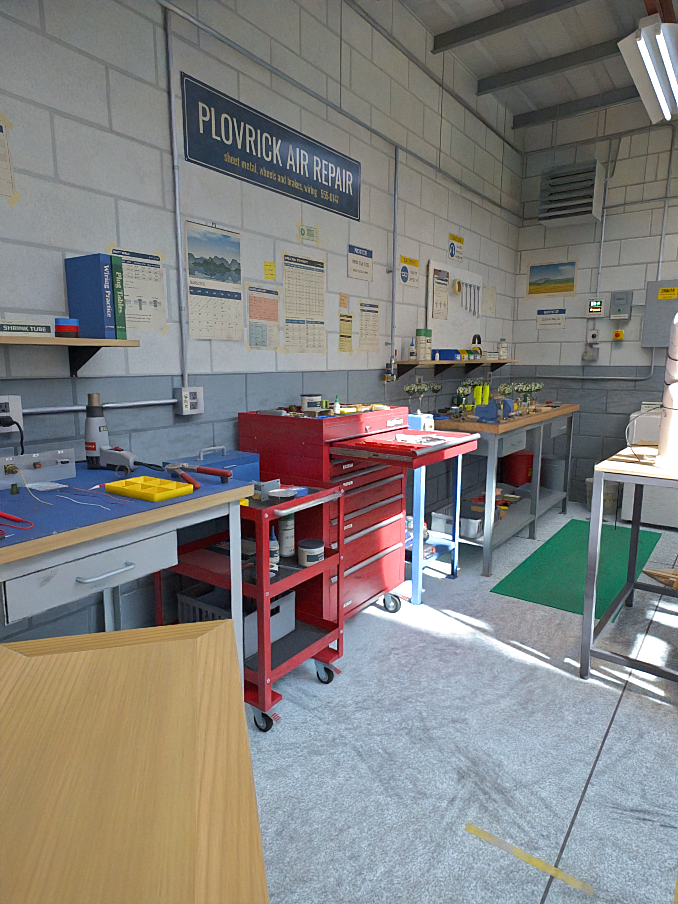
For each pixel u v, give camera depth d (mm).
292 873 1452
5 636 1811
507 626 2759
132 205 2015
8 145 1680
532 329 5152
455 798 1694
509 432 3430
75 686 924
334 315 3030
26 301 1759
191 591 2296
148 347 2120
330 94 2827
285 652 2108
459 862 1486
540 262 5042
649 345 4556
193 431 2331
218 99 2272
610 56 3637
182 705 873
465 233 4233
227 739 797
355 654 2490
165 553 1438
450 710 2105
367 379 3354
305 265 2795
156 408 2176
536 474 4000
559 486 4892
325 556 2242
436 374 4049
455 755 1872
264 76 2463
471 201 4264
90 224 1898
